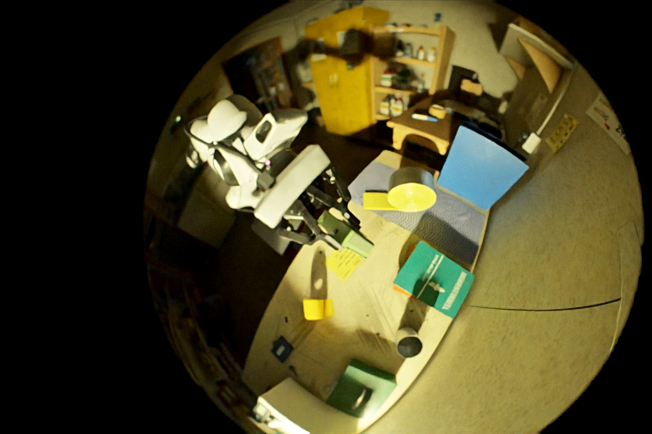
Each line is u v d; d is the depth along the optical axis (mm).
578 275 99
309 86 1496
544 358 79
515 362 126
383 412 265
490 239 516
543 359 79
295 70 1106
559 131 184
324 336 396
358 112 1406
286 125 117
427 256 483
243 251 1190
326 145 1858
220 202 1004
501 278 332
